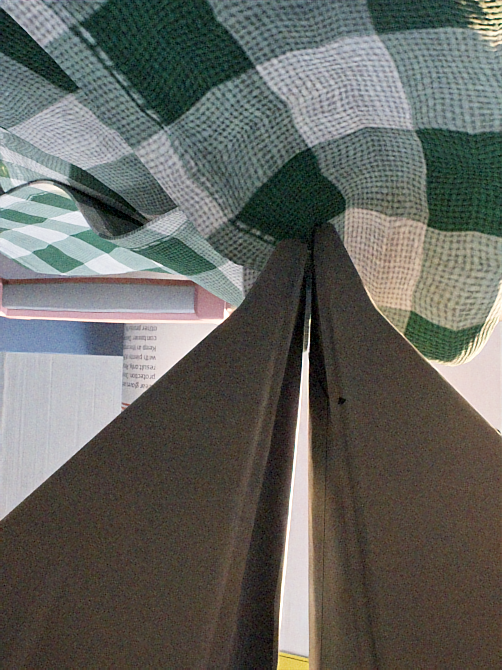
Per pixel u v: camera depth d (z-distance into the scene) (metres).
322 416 0.059
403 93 0.062
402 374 0.053
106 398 0.726
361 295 0.066
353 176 0.080
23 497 0.765
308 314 0.082
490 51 0.051
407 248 0.082
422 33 0.053
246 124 0.070
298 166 0.077
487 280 0.076
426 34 0.053
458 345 0.085
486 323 0.082
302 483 0.634
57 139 0.088
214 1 0.056
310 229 0.083
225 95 0.066
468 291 0.078
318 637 0.062
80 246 0.204
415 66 0.058
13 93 0.077
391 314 0.088
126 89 0.066
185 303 0.224
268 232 0.081
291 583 0.634
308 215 0.082
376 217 0.084
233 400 0.050
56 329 0.490
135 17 0.058
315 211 0.084
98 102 0.067
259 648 0.051
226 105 0.067
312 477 0.075
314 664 0.068
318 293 0.068
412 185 0.075
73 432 0.741
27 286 0.242
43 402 0.759
